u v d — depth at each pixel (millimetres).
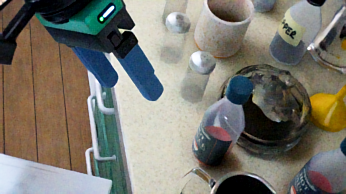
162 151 698
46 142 1669
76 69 1869
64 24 375
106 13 357
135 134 707
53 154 1647
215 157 660
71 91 1807
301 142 747
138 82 398
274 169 711
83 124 1734
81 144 1686
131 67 387
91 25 351
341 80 837
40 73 1831
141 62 393
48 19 365
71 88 1814
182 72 789
